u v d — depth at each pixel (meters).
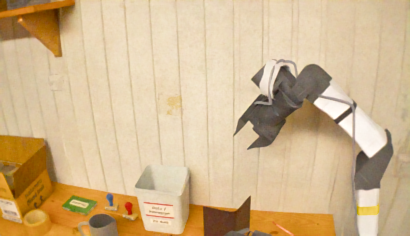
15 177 0.962
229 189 1.126
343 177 1.010
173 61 0.992
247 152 1.054
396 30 0.795
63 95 1.136
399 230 1.034
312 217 1.062
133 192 1.233
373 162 0.615
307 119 0.965
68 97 1.134
